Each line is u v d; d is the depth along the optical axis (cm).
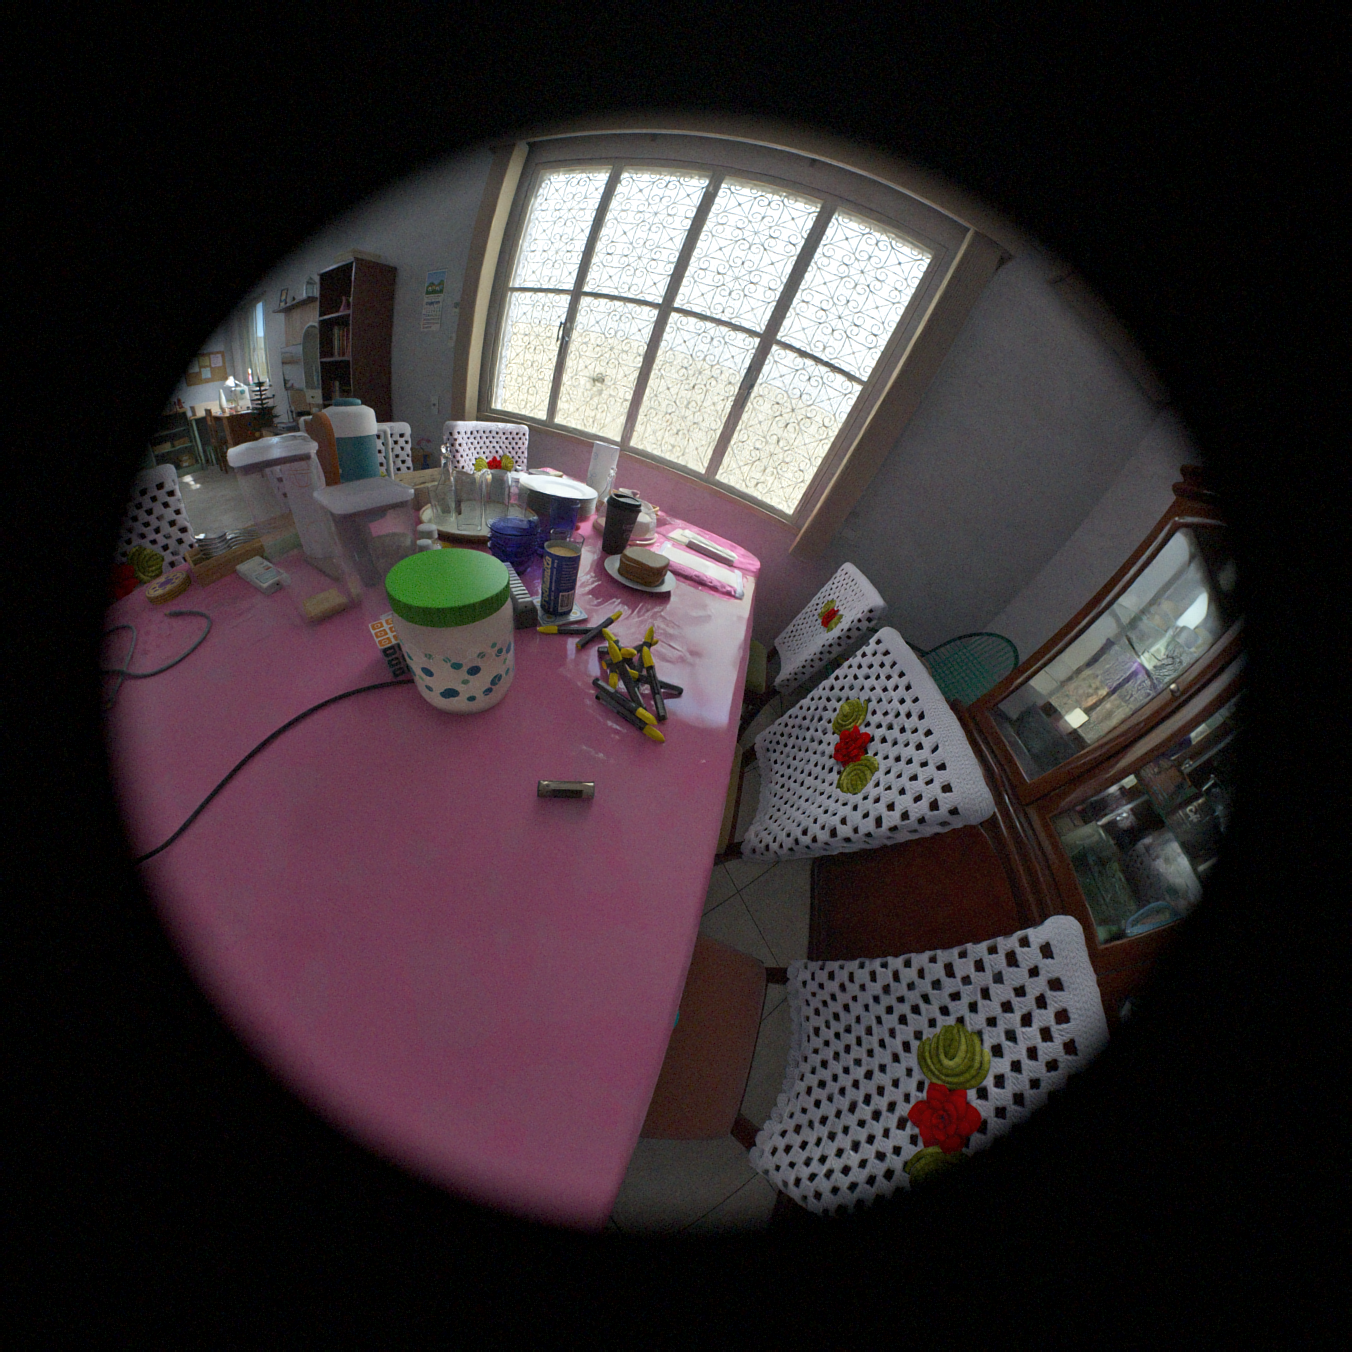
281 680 23.2
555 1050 13.7
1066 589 80.7
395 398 130.0
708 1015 35.2
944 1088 12.2
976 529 100.4
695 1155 30.5
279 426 124.5
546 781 28.5
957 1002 18.7
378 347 98.2
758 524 136.1
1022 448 72.0
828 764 54.0
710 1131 20.8
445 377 118.3
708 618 68.3
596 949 20.4
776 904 93.5
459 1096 8.9
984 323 50.1
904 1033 20.9
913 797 31.7
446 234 59.3
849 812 39.6
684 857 28.3
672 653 54.3
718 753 39.6
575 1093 11.4
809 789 54.5
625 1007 17.2
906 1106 13.3
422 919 17.1
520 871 23.2
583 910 22.6
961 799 25.3
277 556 32.7
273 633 25.9
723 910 87.5
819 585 145.2
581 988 17.8
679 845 29.3
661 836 29.7
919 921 58.2
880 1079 18.3
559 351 104.1
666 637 57.2
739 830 112.0
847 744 50.4
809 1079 24.2
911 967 26.0
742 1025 34.9
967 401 72.1
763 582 154.2
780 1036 59.8
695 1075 27.5
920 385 70.2
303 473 26.4
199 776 12.3
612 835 28.6
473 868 21.7
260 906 10.6
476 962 16.6
